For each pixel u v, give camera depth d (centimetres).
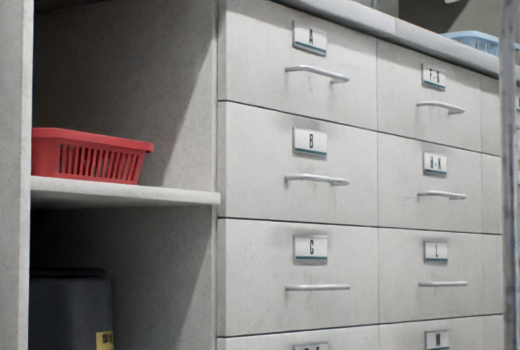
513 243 177.4
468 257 257.3
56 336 162.4
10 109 146.3
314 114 204.6
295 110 199.4
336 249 208.9
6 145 146.3
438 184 246.0
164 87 188.7
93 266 195.3
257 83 189.9
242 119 185.8
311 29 204.3
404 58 235.3
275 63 194.7
